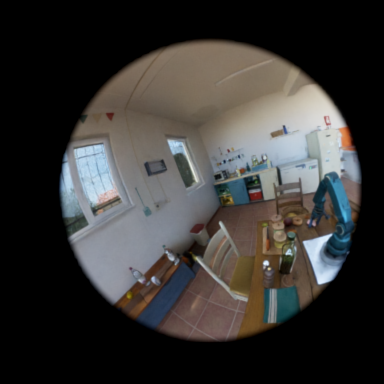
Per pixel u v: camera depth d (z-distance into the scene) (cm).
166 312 53.0
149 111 126.4
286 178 185.9
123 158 94.6
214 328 37.9
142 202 110.1
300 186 86.6
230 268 106.8
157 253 110.7
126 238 82.2
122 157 93.3
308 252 30.9
